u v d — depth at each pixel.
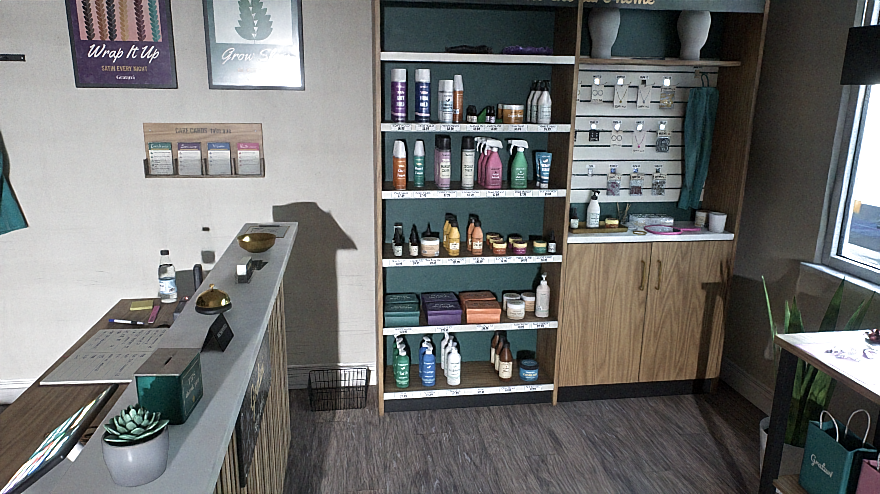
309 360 3.367
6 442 1.494
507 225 3.310
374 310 3.349
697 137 3.205
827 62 2.746
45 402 1.683
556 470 2.696
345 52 3.005
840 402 2.718
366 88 3.060
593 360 3.217
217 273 1.820
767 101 3.142
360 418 3.096
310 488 2.553
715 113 3.213
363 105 3.078
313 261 3.236
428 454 2.800
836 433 2.210
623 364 3.248
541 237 3.354
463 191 2.898
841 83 2.537
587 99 3.194
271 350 2.140
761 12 2.894
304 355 3.356
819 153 2.805
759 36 2.928
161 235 3.094
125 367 1.870
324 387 3.340
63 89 2.870
